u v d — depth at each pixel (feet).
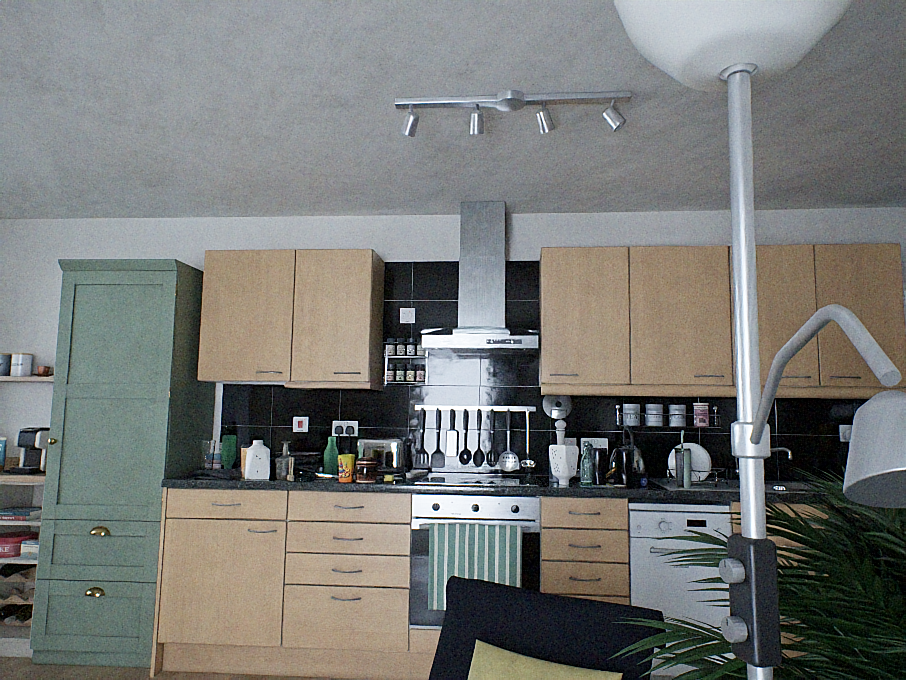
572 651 5.194
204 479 10.486
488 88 7.704
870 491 1.280
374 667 10.140
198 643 10.188
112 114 8.555
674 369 10.867
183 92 7.925
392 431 12.196
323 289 11.540
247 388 12.527
